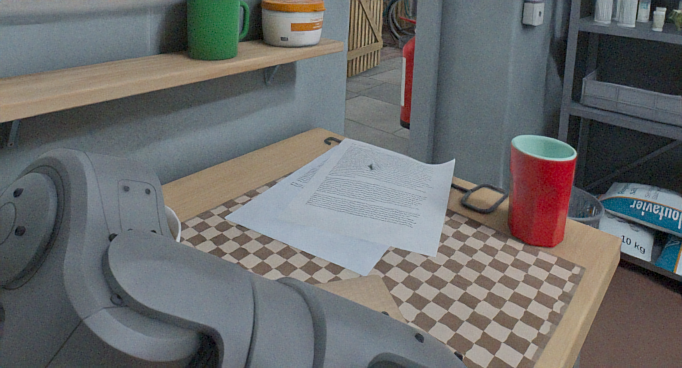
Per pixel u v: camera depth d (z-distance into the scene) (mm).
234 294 176
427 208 686
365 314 213
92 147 654
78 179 181
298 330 185
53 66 605
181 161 763
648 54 2201
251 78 855
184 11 738
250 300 179
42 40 592
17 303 167
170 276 163
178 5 729
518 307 502
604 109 2003
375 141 3160
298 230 620
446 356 216
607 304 1760
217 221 634
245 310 174
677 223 1872
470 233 631
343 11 1030
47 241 172
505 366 431
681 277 1823
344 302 214
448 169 803
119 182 193
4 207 179
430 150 2071
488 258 581
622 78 2210
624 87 1950
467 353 442
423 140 2060
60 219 174
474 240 616
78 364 141
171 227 494
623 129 2284
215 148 811
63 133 623
